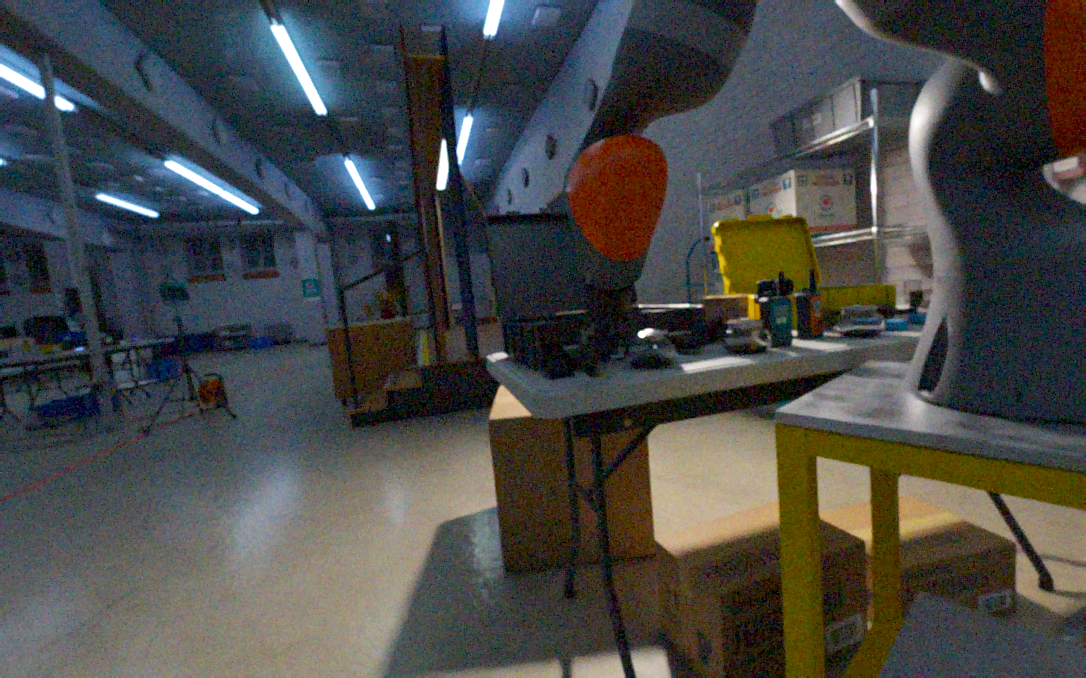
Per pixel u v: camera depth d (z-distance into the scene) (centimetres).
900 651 66.3
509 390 92.0
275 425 375.0
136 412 492.4
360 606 135.9
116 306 1368.8
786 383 87.3
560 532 145.5
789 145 224.1
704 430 266.3
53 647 130.1
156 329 1400.1
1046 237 47.4
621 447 143.7
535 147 823.1
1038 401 46.5
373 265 1573.0
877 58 222.4
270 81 619.4
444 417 351.1
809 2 254.9
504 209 1163.3
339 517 196.2
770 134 292.5
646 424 79.6
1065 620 103.7
